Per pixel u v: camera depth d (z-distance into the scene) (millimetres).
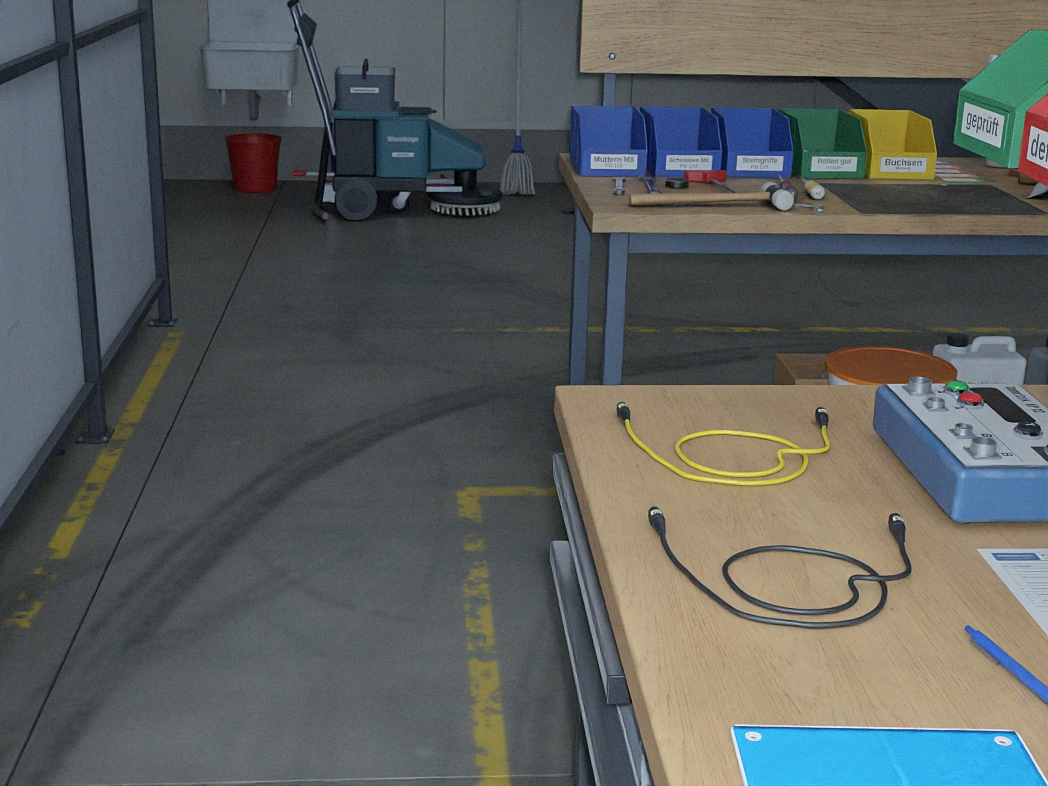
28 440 3282
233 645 2854
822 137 3409
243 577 3139
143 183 4675
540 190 7407
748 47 3348
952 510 1356
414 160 6566
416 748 2524
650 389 1726
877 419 1573
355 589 3097
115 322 4235
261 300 5280
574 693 2711
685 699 1055
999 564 1284
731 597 1212
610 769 1247
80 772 2432
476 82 7413
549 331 4986
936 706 1054
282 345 4760
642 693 1068
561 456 1645
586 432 1581
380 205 6954
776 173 3197
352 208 6575
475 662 2813
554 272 5779
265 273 5657
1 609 2974
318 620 2961
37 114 3366
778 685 1077
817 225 2831
